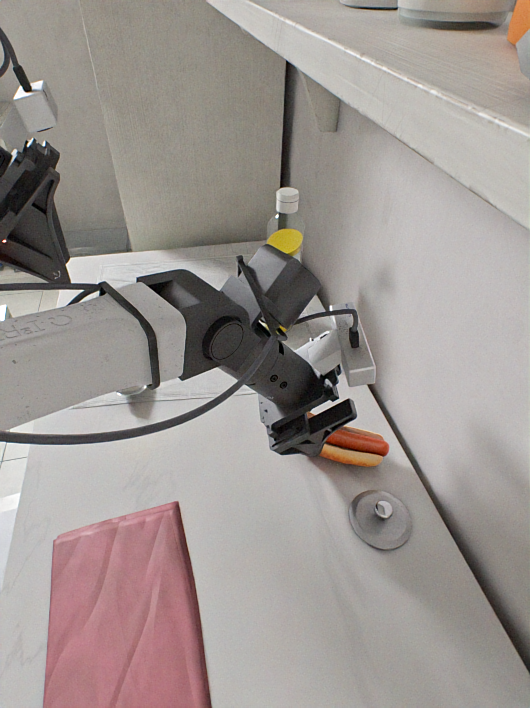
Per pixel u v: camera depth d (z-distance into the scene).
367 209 0.599
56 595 0.419
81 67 1.880
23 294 2.124
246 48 0.752
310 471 0.527
